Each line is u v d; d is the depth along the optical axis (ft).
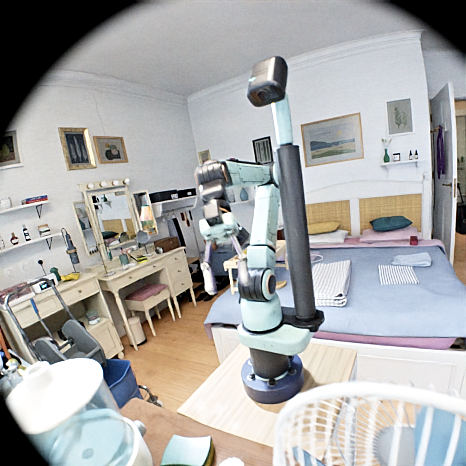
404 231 8.450
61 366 1.195
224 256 12.042
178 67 8.364
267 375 2.063
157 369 6.763
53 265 6.436
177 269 9.365
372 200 9.786
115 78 7.961
